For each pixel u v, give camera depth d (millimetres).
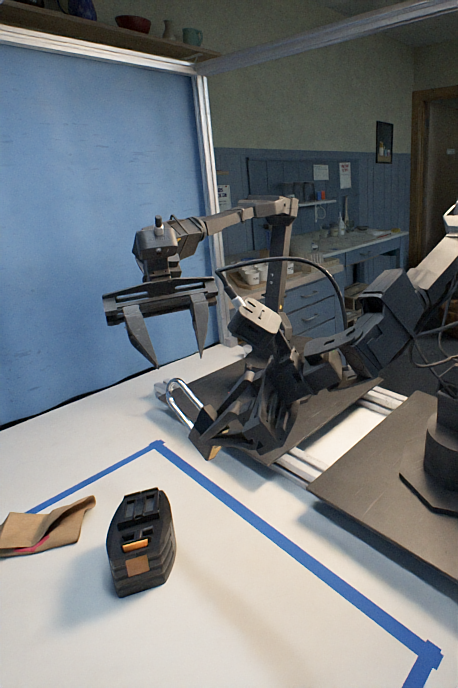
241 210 794
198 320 576
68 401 1192
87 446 864
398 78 3797
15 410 960
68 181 970
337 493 663
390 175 3922
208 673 469
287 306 1973
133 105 1052
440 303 517
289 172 2824
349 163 3350
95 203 1030
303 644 495
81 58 958
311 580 572
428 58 3890
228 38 2323
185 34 2012
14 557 617
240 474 774
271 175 2697
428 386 2723
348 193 3397
